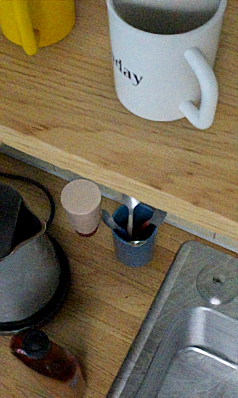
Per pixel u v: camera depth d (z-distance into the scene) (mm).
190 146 456
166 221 991
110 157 453
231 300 916
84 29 519
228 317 909
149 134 462
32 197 1026
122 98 465
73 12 505
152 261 960
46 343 686
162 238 979
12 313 860
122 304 927
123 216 931
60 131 467
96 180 471
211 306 917
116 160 452
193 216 444
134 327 908
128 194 464
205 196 434
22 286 812
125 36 396
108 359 886
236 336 946
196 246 965
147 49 394
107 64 499
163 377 1034
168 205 448
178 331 977
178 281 939
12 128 470
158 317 912
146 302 927
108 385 868
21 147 486
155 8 460
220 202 431
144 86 430
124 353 889
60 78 493
